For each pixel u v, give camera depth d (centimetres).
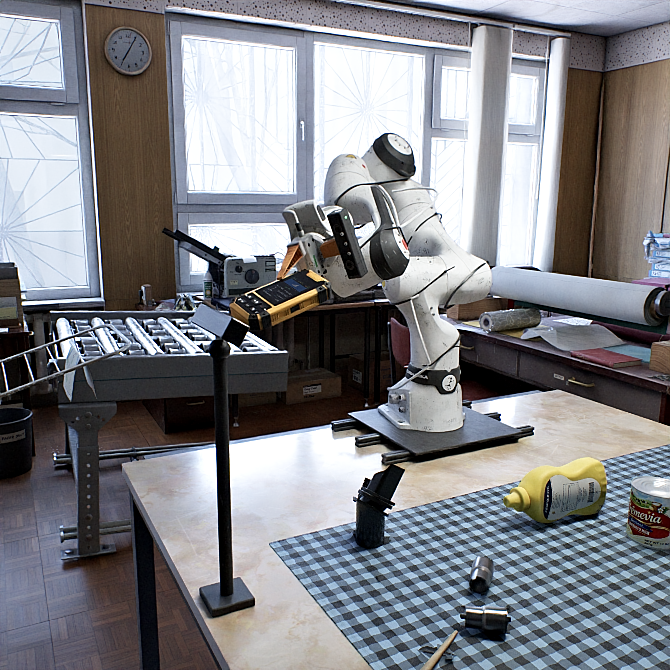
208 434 393.5
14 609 224.2
